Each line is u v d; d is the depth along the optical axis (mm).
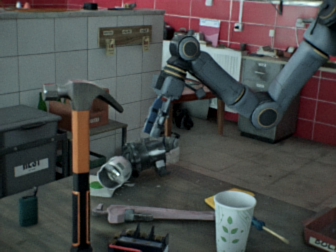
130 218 1073
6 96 2822
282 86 1408
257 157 4166
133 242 824
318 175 3837
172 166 1429
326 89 4525
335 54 1369
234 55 4905
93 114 2921
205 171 3803
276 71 4335
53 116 2638
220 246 967
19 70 2850
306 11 4508
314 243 1012
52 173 2706
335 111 4510
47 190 1230
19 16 2766
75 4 6446
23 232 1025
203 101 5210
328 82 4501
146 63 3652
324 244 998
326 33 1340
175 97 1310
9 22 2736
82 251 942
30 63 2896
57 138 2638
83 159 896
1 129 2389
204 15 5214
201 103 5226
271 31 4744
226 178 3687
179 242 1017
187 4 5326
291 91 1417
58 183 1274
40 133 2578
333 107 4514
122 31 3371
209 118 5280
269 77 4388
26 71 2886
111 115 3491
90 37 3197
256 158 4141
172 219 1113
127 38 3421
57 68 3050
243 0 4892
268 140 4547
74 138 884
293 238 1056
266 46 4662
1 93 2793
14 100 2867
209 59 1341
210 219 1101
